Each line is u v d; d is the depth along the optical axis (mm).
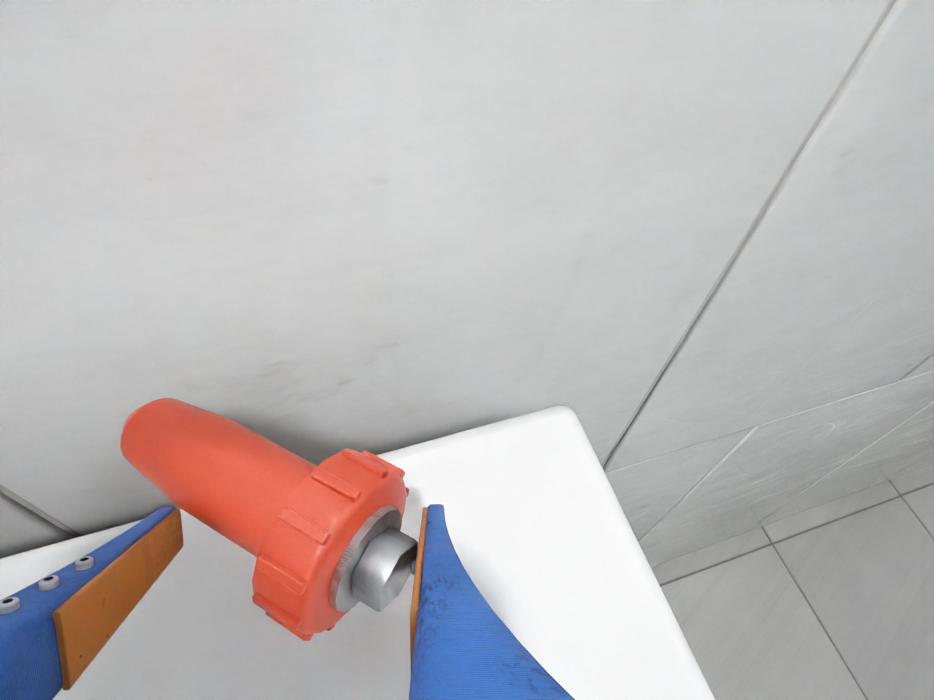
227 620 155
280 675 149
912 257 313
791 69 174
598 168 181
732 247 244
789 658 946
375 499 112
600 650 158
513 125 157
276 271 171
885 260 305
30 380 174
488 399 284
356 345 213
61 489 226
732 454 542
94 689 144
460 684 73
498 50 138
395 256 183
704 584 1003
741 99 177
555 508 179
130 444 127
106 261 149
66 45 109
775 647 953
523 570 168
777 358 371
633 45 149
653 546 832
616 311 256
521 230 192
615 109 164
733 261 257
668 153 186
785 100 184
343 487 107
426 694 71
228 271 165
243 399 217
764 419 478
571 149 171
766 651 949
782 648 953
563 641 158
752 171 207
